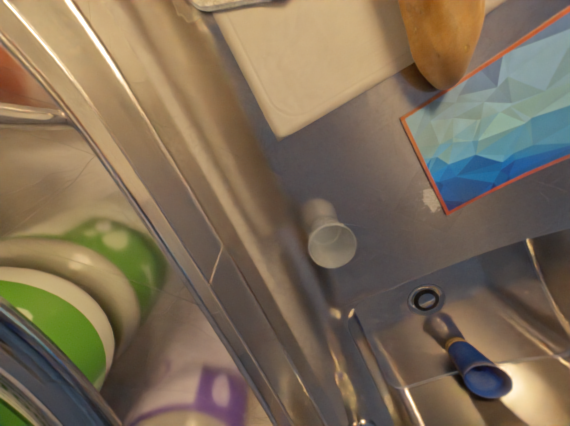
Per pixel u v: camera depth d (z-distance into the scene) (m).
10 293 0.083
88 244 0.096
